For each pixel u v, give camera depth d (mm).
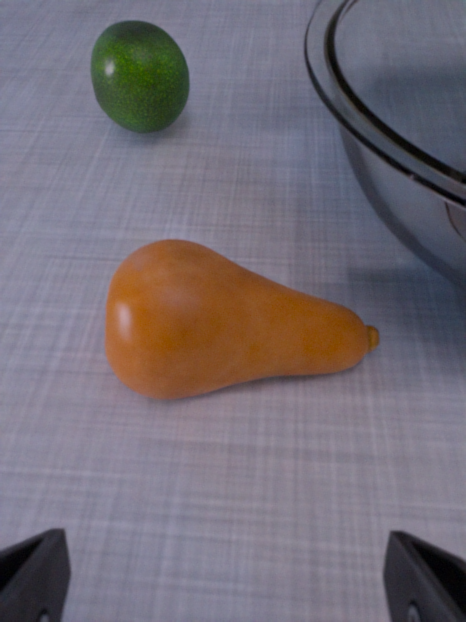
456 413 233
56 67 451
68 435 230
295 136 375
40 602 101
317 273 289
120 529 204
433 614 91
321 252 300
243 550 198
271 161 357
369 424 230
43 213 327
